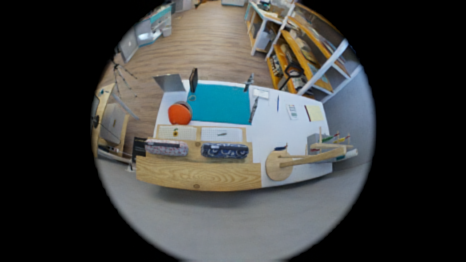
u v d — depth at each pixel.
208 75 1.637
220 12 2.898
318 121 0.775
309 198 0.323
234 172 0.351
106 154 0.559
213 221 0.219
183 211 0.254
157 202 0.265
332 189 0.321
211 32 2.119
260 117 0.688
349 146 0.256
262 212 0.281
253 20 1.886
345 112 0.816
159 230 0.112
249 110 0.687
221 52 1.868
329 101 1.065
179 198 0.384
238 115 0.666
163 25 1.839
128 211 0.116
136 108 1.286
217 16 2.647
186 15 2.589
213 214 0.268
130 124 1.200
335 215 0.113
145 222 0.116
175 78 0.493
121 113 0.913
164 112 0.601
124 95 1.300
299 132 0.705
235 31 2.275
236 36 2.173
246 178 0.351
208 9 3.027
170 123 0.588
